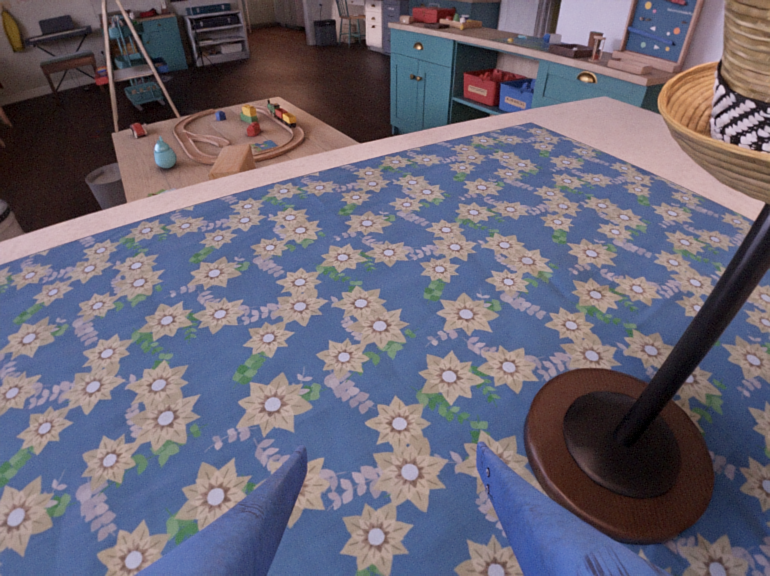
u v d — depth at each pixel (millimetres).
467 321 422
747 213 607
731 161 122
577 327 414
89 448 311
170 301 449
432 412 340
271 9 8542
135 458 306
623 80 1491
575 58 1630
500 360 382
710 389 349
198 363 381
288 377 369
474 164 726
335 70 4847
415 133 853
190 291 462
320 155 765
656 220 581
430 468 303
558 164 731
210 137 1515
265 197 635
